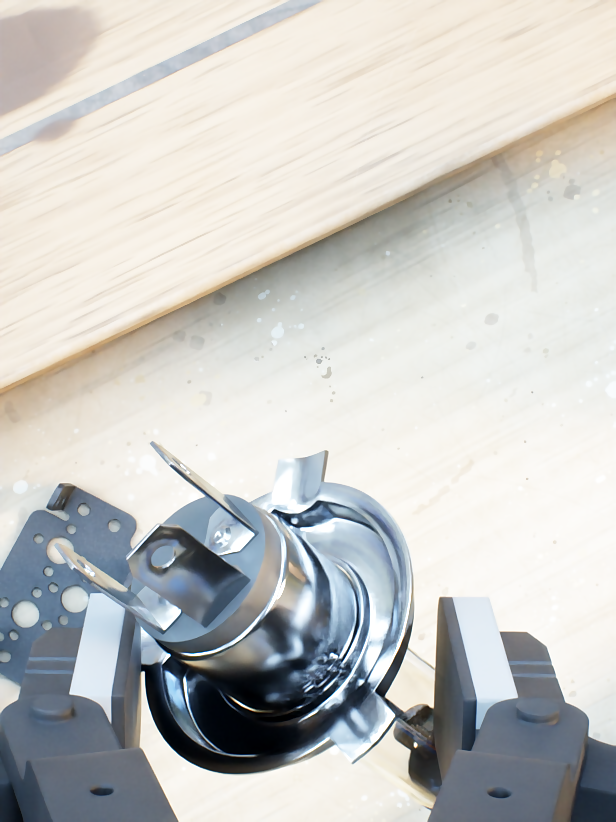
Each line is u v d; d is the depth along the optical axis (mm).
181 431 612
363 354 613
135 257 577
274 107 578
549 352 612
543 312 613
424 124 577
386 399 612
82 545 609
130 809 211
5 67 579
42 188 578
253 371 613
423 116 577
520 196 614
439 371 612
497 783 218
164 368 613
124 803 212
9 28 579
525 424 611
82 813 210
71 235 577
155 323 614
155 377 613
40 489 612
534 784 218
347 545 287
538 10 578
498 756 224
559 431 611
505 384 612
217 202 577
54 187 578
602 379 612
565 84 577
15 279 577
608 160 614
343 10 579
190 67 579
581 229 614
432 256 614
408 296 613
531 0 578
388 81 578
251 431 612
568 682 608
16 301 576
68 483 605
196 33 579
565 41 578
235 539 267
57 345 576
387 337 613
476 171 615
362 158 577
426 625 609
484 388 612
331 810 607
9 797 238
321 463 291
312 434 612
